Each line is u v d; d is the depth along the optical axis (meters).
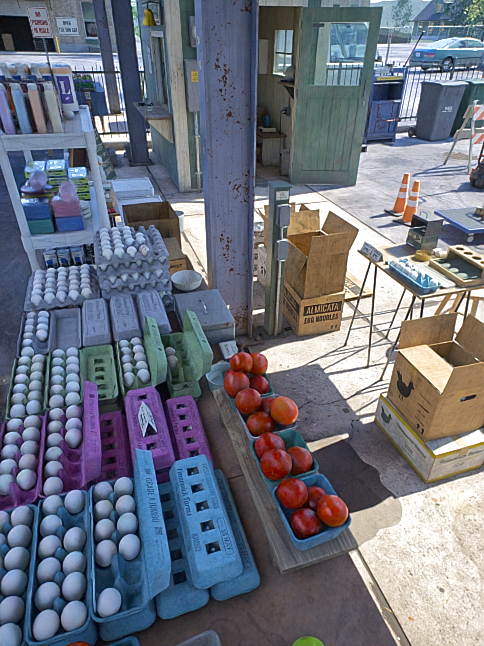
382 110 8.376
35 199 2.137
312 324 3.115
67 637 0.872
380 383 2.732
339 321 3.170
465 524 1.961
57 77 2.303
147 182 4.490
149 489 0.983
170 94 5.495
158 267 1.878
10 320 3.298
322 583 1.030
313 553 1.001
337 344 3.072
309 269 2.864
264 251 3.577
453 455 2.063
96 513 1.026
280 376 2.779
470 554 1.851
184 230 4.835
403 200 5.212
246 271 2.858
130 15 6.187
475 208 4.960
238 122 2.356
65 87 2.330
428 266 2.431
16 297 3.579
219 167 2.449
